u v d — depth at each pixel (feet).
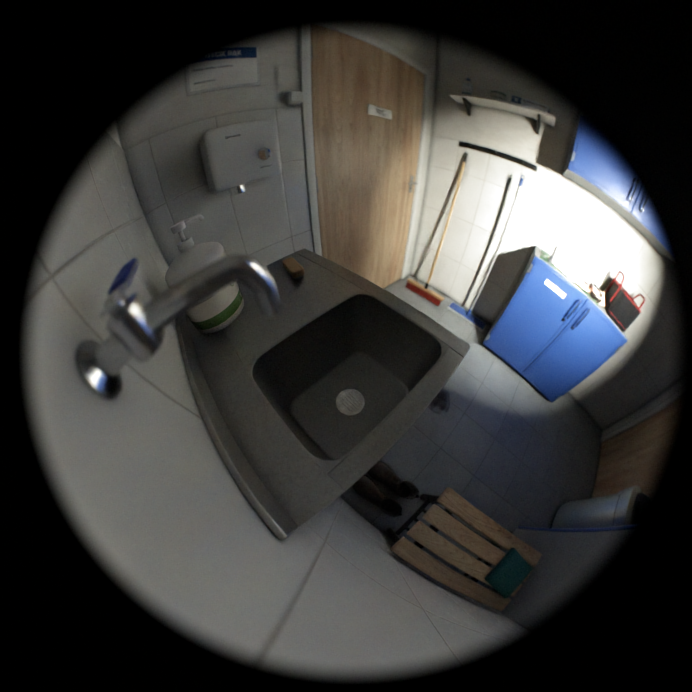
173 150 0.790
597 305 1.812
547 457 2.921
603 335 1.851
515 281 4.014
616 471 1.413
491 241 3.908
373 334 1.812
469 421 3.717
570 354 2.718
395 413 0.998
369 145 2.428
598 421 2.964
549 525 1.870
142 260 0.800
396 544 1.480
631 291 1.271
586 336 2.231
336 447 1.535
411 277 6.676
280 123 1.354
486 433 3.521
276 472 0.807
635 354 1.527
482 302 5.234
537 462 2.914
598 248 1.663
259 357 1.206
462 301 5.798
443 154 3.088
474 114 1.709
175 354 0.869
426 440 3.545
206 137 0.793
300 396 1.797
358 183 3.002
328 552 0.666
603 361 1.982
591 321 2.021
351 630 0.176
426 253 5.726
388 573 0.828
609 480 1.494
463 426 3.663
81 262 0.172
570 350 2.688
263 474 0.794
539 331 3.215
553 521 1.867
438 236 5.017
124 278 0.235
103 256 0.307
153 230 1.281
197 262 0.914
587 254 1.985
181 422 0.545
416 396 1.051
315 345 1.568
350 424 1.654
